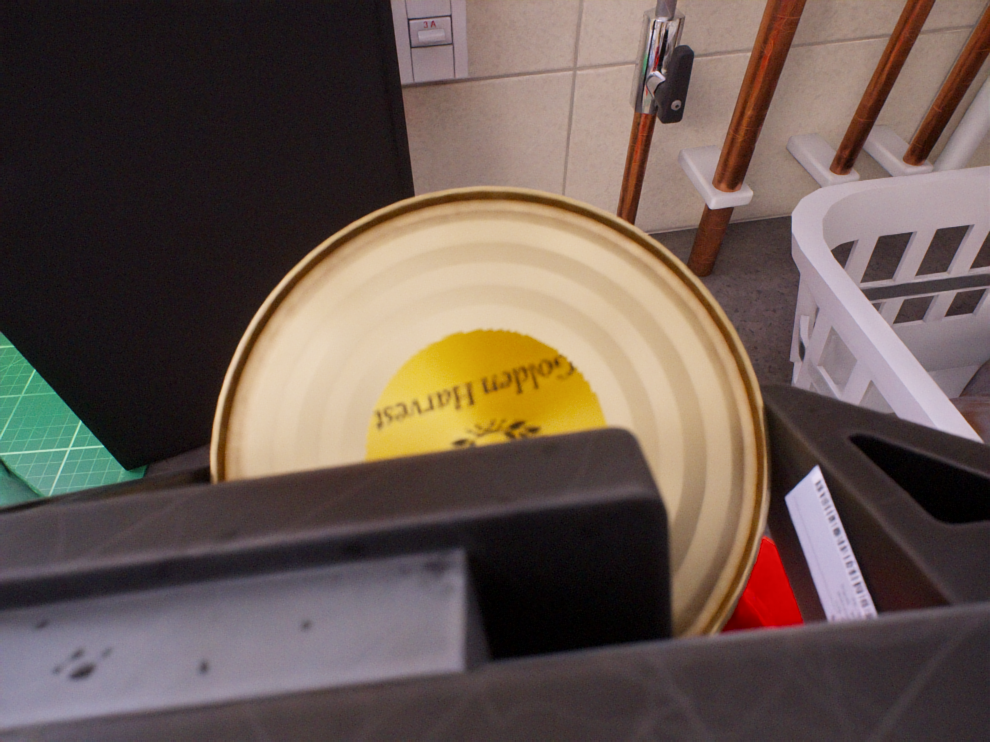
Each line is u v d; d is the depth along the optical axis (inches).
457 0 14.09
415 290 3.73
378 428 3.60
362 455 3.58
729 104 18.58
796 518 3.25
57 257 11.32
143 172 10.90
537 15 15.69
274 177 11.93
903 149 19.10
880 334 10.61
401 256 3.77
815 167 18.77
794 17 14.28
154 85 10.03
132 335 13.09
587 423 3.56
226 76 10.37
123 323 12.81
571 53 16.57
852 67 18.39
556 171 19.27
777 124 19.42
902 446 2.90
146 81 9.95
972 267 20.39
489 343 3.66
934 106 17.40
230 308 13.62
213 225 12.11
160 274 12.38
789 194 21.69
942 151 20.21
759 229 21.87
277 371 3.67
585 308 3.68
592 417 3.57
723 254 21.04
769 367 17.82
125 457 15.44
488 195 3.75
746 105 15.98
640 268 3.69
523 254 3.74
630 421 3.54
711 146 19.43
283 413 3.63
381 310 3.72
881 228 14.01
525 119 17.77
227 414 3.60
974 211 14.11
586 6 15.74
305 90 11.04
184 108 10.45
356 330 3.70
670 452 3.51
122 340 13.08
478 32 15.75
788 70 18.09
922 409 9.72
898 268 14.93
